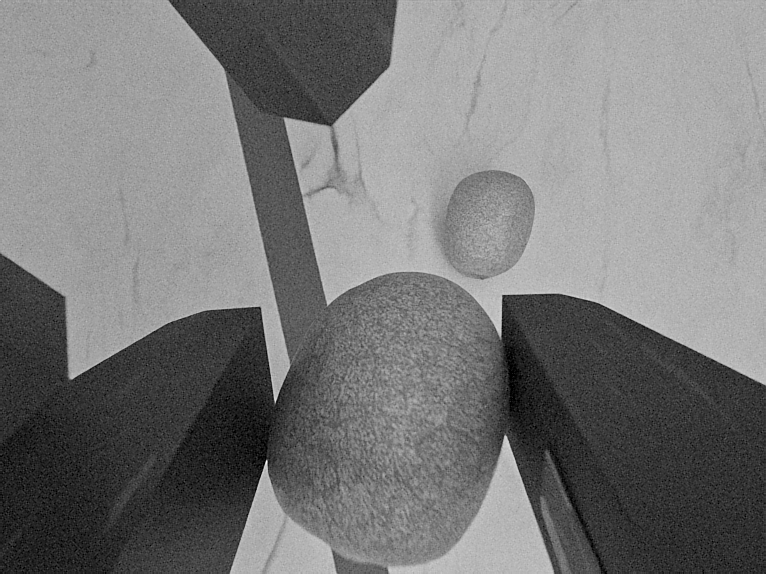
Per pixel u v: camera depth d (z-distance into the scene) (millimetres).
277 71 58
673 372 67
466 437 75
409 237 266
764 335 279
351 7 56
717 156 287
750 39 297
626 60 288
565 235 274
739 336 277
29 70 256
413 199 268
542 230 273
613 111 284
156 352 80
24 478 54
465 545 252
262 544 243
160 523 52
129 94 260
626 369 68
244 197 260
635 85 287
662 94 288
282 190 262
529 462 79
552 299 91
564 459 62
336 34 56
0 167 250
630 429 56
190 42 266
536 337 77
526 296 92
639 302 274
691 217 282
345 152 267
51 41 259
